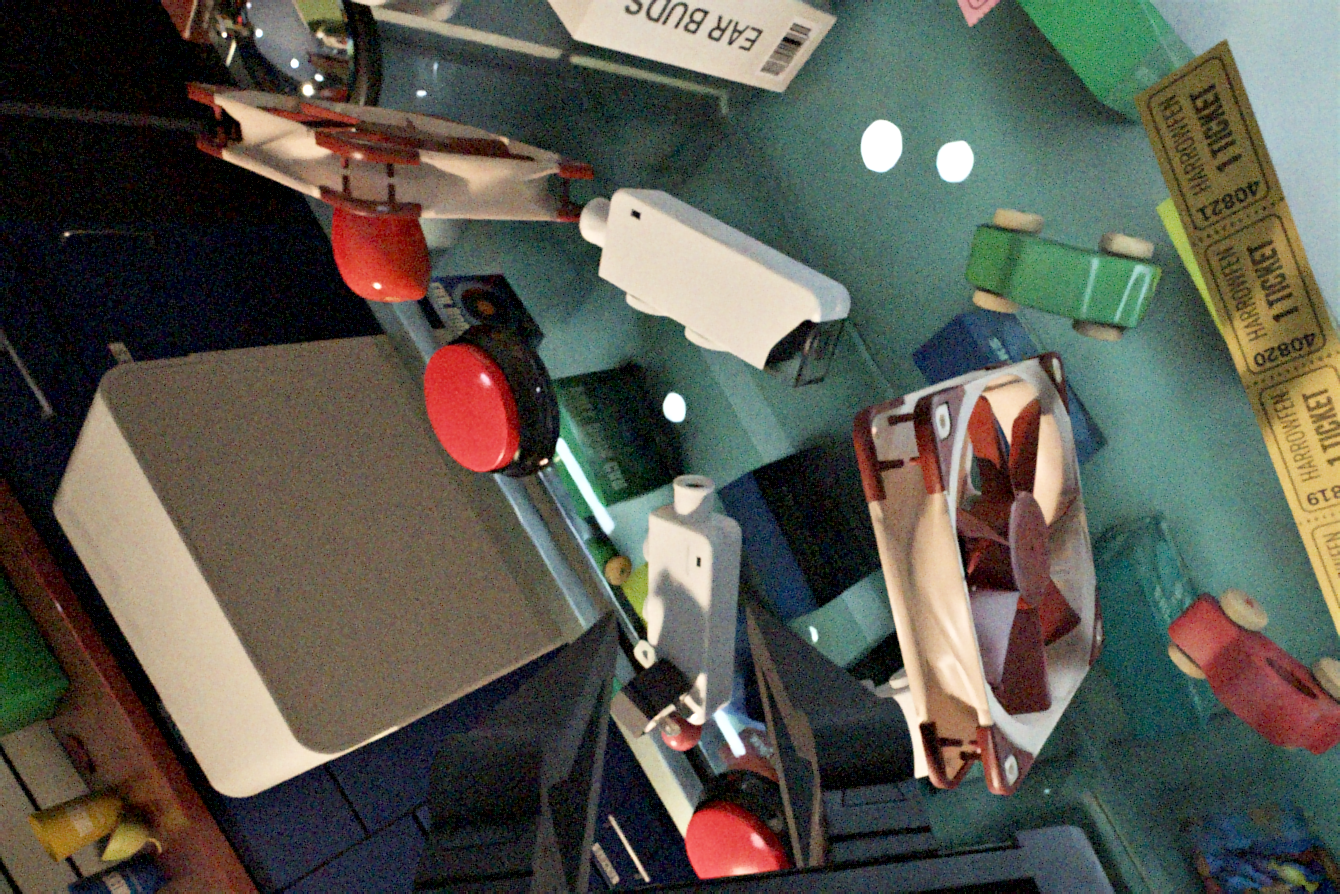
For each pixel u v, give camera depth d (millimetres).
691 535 395
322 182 310
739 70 293
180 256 1534
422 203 320
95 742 1355
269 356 1055
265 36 405
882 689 381
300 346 1089
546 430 451
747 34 279
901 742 155
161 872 1411
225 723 1050
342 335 1705
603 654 199
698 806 472
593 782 187
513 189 348
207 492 955
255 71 420
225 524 959
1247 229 256
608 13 235
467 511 1196
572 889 172
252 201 2159
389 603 1071
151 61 2163
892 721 157
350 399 1117
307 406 1071
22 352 1303
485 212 342
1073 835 147
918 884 138
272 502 1004
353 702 1002
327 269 1740
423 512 1145
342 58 417
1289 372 263
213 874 1242
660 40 257
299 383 1073
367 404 1133
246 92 345
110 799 1376
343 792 1392
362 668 1022
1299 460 270
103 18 2116
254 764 1047
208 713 1073
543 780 146
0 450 1236
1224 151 253
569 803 183
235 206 2173
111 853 1295
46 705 1357
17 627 1277
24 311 1326
